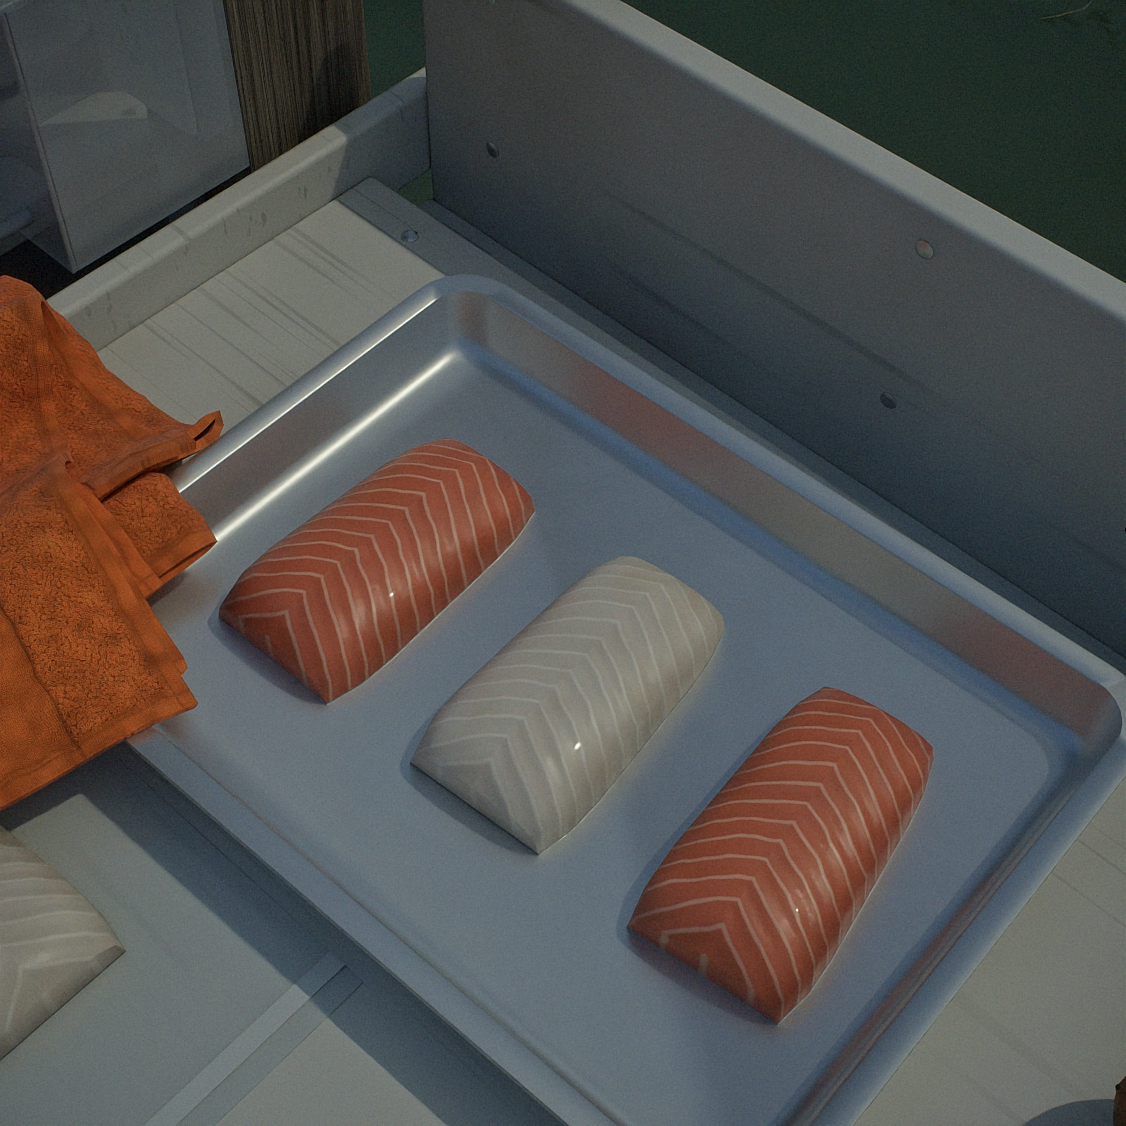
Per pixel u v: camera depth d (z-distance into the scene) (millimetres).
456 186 920
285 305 834
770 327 803
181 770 636
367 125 872
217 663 702
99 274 802
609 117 795
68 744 636
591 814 662
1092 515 726
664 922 618
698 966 619
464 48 842
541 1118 594
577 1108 561
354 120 873
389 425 782
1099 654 765
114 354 812
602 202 837
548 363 785
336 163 869
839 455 824
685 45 750
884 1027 587
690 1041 608
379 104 881
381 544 709
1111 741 656
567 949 628
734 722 689
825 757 653
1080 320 667
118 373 805
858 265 736
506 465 769
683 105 755
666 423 753
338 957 629
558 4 774
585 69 787
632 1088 597
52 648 646
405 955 593
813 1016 614
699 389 859
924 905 641
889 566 707
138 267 807
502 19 808
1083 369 681
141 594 679
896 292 730
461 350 808
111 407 765
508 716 659
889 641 714
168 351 814
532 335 783
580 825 659
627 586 702
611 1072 601
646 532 747
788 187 738
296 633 688
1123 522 716
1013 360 705
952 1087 603
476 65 844
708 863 625
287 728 684
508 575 732
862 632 716
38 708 639
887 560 706
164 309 832
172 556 701
